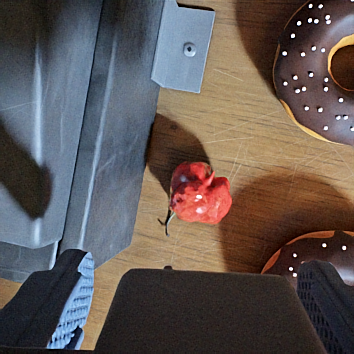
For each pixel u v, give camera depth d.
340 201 0.302
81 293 0.156
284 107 0.284
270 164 0.310
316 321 0.147
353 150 0.299
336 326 0.123
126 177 0.281
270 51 0.306
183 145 0.321
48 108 0.183
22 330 0.112
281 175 0.309
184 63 0.315
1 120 0.183
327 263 0.162
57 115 0.192
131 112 0.264
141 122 0.289
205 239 0.321
